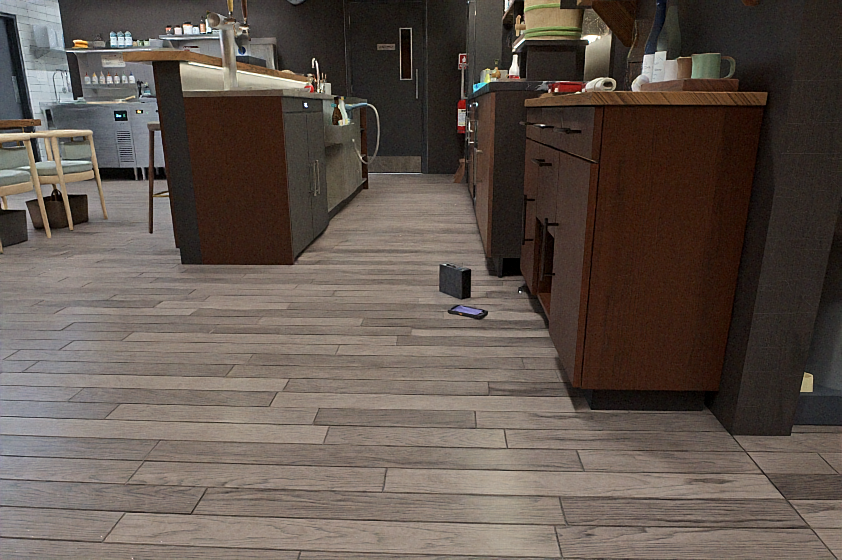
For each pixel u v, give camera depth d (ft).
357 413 5.083
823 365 5.227
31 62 25.528
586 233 4.554
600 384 4.931
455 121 22.805
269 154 9.385
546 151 6.382
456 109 22.665
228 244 9.871
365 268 9.715
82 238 12.124
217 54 22.766
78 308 7.800
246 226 9.762
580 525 3.699
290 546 3.525
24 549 3.477
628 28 7.272
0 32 24.033
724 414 4.816
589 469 4.272
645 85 5.127
